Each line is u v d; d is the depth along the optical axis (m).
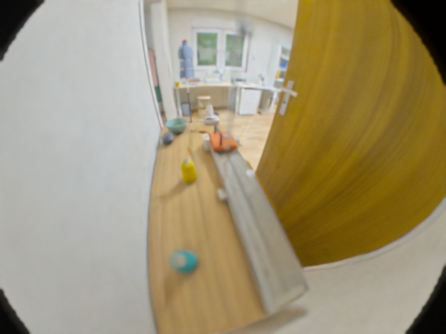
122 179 0.296
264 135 2.216
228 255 0.331
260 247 0.320
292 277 0.252
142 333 0.131
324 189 0.459
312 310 0.182
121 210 0.264
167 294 0.246
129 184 0.331
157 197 0.457
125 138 0.334
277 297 0.223
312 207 0.537
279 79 2.528
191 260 0.254
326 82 0.331
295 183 0.653
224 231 0.382
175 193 0.474
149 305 0.221
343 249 0.341
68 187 0.119
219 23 1.585
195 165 0.583
